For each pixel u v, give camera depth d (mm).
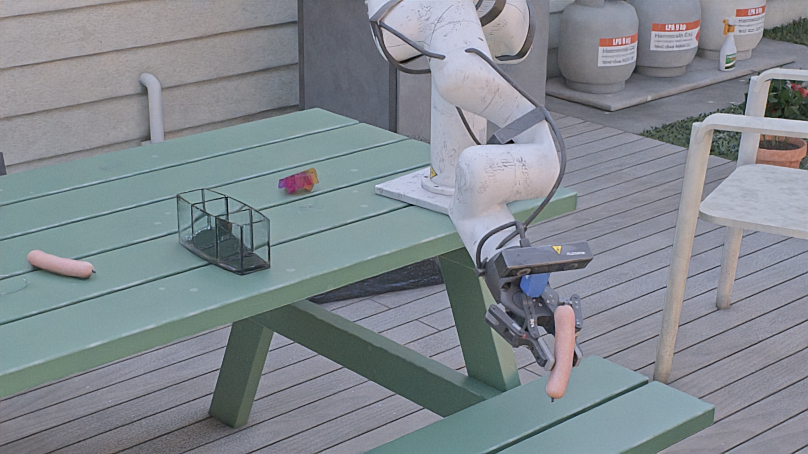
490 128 4718
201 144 2780
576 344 1830
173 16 4761
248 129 2879
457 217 1954
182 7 4778
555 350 1809
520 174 1901
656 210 4627
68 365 1913
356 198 2496
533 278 1839
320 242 2295
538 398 2436
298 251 2257
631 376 2520
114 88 4676
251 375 3139
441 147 2464
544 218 2499
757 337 3726
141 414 3293
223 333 3708
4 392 1859
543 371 3520
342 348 2791
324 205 2460
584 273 4118
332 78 4621
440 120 2450
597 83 5821
